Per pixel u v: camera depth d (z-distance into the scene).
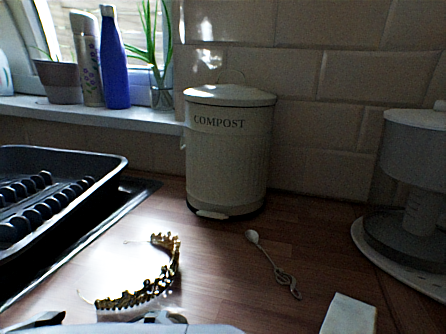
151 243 0.458
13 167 0.672
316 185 0.649
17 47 0.900
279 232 0.507
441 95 0.530
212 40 0.596
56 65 0.762
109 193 0.592
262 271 0.409
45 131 0.792
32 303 0.343
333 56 0.550
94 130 0.750
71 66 0.783
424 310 0.363
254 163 0.503
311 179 0.647
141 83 0.851
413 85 0.535
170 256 0.430
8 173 0.666
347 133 0.593
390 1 0.503
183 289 0.369
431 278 0.409
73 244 0.442
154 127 0.672
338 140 0.602
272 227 0.521
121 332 0.152
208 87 0.491
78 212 0.492
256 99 0.456
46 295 0.352
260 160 0.515
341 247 0.475
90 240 0.452
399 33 0.513
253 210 0.547
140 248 0.444
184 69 0.632
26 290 0.356
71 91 0.807
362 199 0.635
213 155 0.487
